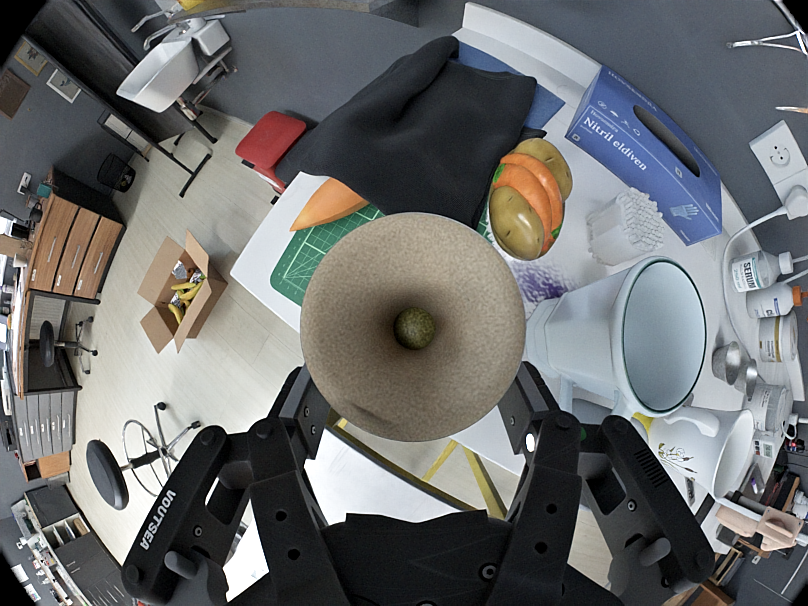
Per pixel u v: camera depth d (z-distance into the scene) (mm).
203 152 1257
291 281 250
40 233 472
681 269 108
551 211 193
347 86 606
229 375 1132
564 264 251
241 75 735
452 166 236
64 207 605
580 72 256
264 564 332
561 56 250
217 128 1274
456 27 304
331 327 93
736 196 203
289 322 248
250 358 1139
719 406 230
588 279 249
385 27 360
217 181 1230
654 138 195
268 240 256
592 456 61
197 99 690
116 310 1172
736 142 144
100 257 1028
